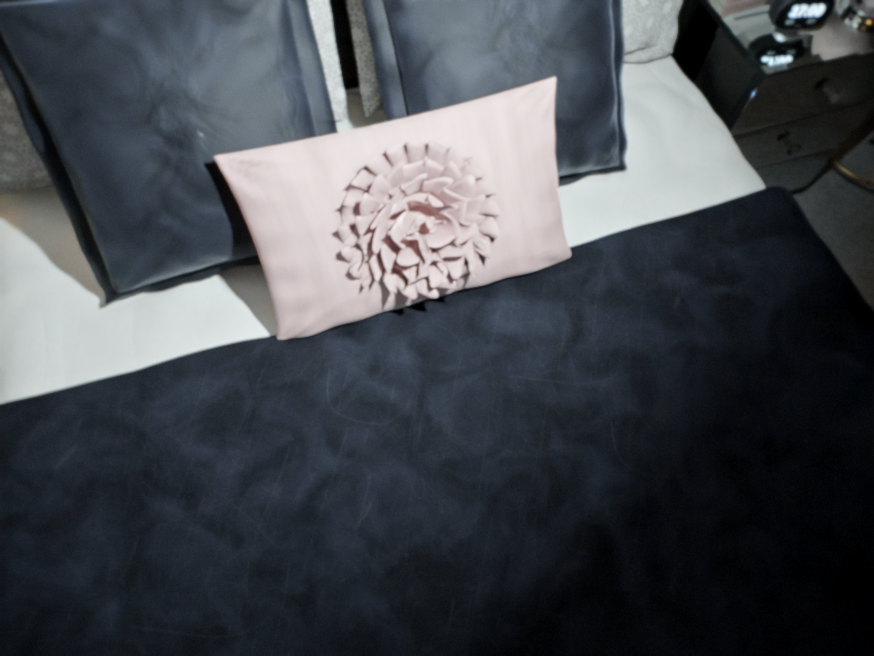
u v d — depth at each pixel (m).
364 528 0.821
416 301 0.967
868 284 1.734
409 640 0.761
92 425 0.873
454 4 0.879
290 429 0.877
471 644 0.759
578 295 0.990
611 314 0.977
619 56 1.034
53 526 0.806
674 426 0.894
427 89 0.927
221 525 0.817
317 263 0.876
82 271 1.018
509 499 0.842
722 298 0.993
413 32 0.893
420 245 0.854
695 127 1.191
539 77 0.936
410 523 0.823
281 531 0.815
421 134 0.858
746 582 0.802
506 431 0.885
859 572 0.811
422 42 0.897
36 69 0.797
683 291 0.995
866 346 0.948
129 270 0.925
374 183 0.817
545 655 0.759
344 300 0.907
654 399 0.911
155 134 0.828
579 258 1.022
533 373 0.929
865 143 1.978
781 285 1.001
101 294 1.007
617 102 1.069
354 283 0.894
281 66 0.859
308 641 0.758
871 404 0.911
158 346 0.962
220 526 0.816
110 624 0.762
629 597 0.792
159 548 0.804
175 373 0.908
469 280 0.956
